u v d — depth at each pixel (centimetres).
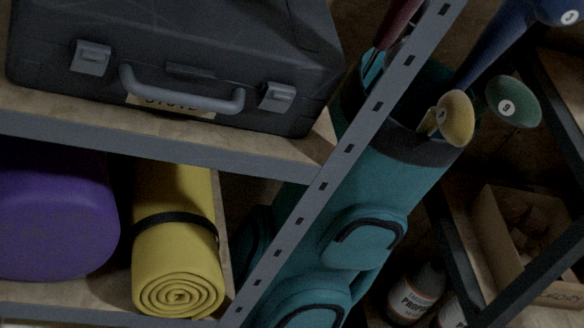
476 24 157.5
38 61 90.1
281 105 98.5
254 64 95.3
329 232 141.1
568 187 202.0
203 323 128.1
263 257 117.3
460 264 162.6
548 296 160.3
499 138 183.9
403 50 91.8
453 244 166.1
